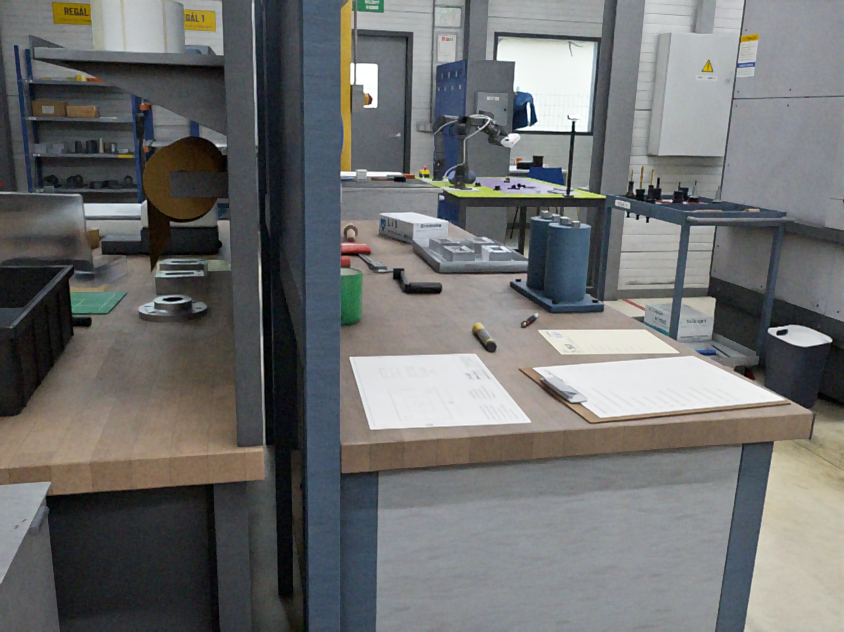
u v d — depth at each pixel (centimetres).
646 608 111.3
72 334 130.9
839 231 337.2
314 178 83.0
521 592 105.6
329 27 79.4
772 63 386.0
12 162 776.3
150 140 785.3
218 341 131.2
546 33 864.8
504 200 469.3
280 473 196.4
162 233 145.9
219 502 92.3
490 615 105.5
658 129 526.0
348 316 143.2
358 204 290.5
